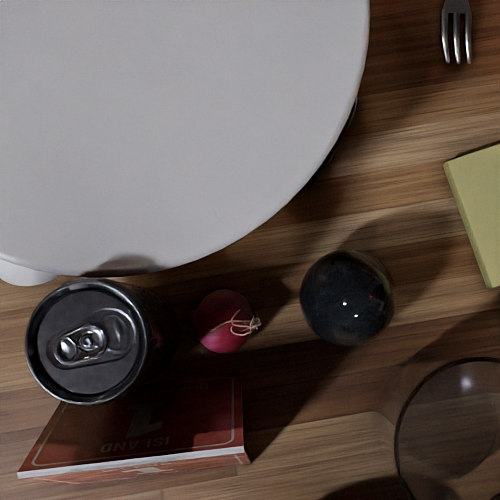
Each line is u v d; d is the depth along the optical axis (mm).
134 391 426
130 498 432
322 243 444
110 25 343
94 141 339
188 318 434
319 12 344
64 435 374
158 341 335
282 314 440
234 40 343
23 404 436
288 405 436
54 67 342
